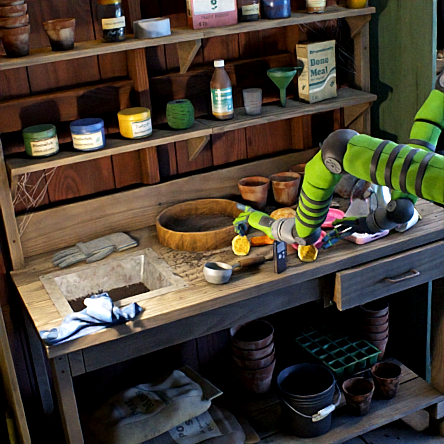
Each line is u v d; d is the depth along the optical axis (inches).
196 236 90.06
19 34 80.65
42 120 91.89
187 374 101.74
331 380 97.98
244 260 84.22
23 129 86.92
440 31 114.72
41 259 92.59
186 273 85.46
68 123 95.37
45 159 85.58
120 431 89.70
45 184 96.38
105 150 87.16
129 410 93.78
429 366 113.91
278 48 105.39
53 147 86.60
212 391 95.67
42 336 73.50
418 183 59.97
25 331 94.67
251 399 106.09
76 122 88.07
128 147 88.29
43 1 89.43
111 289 89.39
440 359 102.23
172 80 97.84
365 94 102.64
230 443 92.85
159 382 99.89
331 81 101.43
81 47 84.49
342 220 86.06
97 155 86.89
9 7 79.27
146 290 88.53
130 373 110.81
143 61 93.48
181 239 90.75
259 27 91.06
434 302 100.63
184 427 95.14
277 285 82.63
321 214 73.50
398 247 88.90
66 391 76.24
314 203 71.63
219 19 91.04
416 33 97.16
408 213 79.29
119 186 101.05
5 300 98.69
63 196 98.02
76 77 94.03
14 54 81.63
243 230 86.88
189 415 92.73
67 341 73.35
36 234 93.21
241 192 101.12
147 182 99.92
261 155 109.45
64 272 88.19
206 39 100.10
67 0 90.64
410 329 114.14
